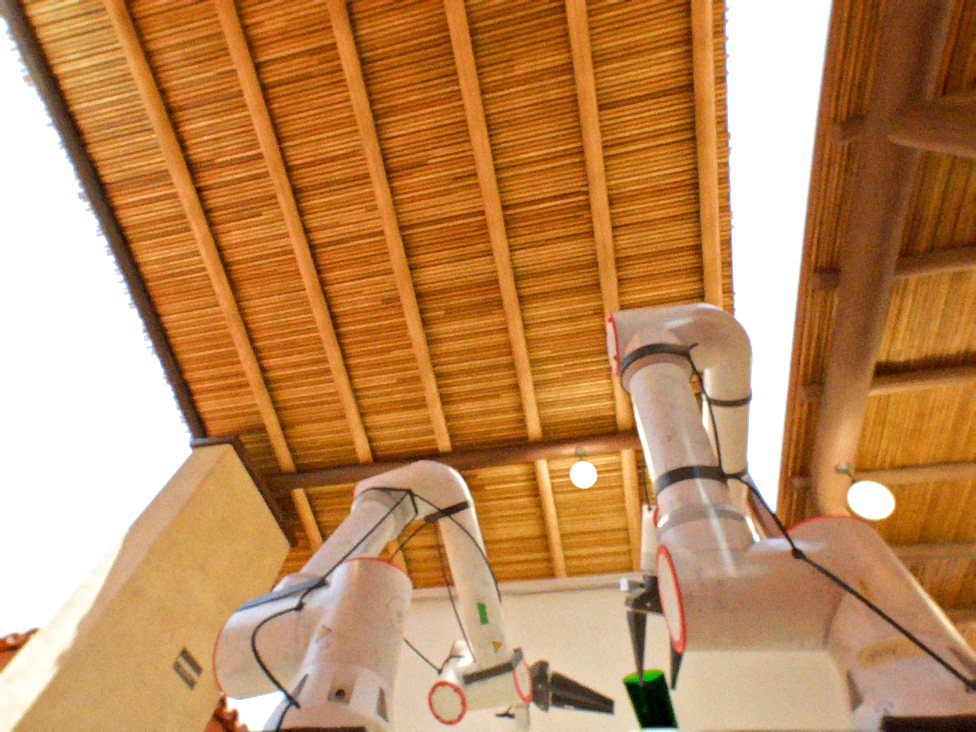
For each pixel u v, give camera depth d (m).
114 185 3.297
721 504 0.625
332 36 2.868
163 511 2.950
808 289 2.268
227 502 3.311
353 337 3.516
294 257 3.361
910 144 1.650
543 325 3.323
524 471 3.717
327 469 3.680
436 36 2.810
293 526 4.126
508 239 3.155
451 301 3.331
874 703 0.454
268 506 3.739
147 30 2.959
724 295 3.133
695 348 0.826
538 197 3.047
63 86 3.116
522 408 3.568
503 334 3.369
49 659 2.231
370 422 3.720
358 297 3.387
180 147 3.178
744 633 0.540
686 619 0.546
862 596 0.468
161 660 2.656
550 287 3.252
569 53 2.772
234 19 2.815
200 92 3.042
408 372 3.539
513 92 2.874
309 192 3.180
